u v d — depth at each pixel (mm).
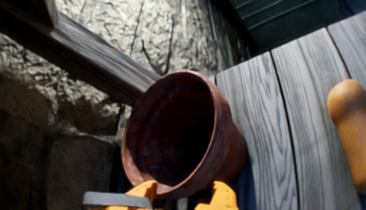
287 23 1036
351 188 181
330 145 224
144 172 276
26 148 233
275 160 270
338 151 213
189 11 758
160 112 315
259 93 329
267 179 266
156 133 318
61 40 242
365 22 228
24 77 249
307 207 212
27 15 205
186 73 260
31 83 258
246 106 336
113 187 325
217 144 198
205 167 195
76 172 272
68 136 292
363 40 226
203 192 322
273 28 1080
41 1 197
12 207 182
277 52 333
